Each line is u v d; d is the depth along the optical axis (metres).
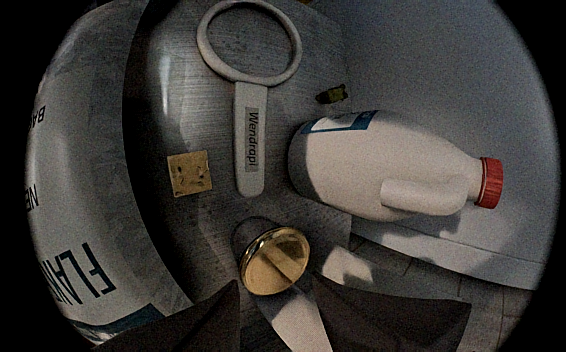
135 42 0.072
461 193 0.069
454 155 0.087
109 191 0.056
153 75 0.100
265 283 0.139
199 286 0.158
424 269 0.352
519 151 0.102
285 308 0.141
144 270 0.072
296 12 0.179
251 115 0.161
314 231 0.271
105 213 0.051
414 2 0.189
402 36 0.285
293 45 0.184
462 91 0.213
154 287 0.075
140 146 0.108
